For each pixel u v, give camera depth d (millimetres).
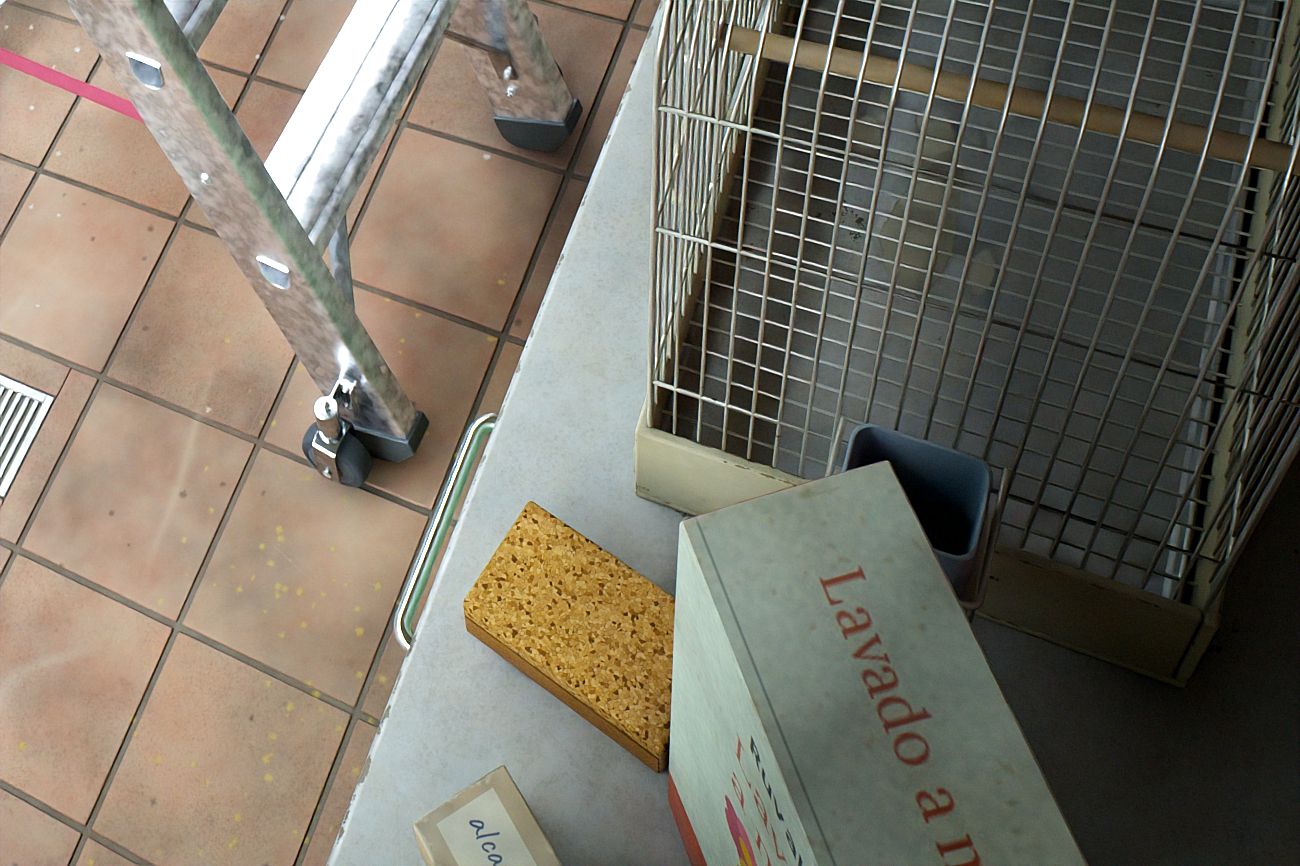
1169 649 783
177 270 2070
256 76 2198
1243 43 952
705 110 801
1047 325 895
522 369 960
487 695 872
